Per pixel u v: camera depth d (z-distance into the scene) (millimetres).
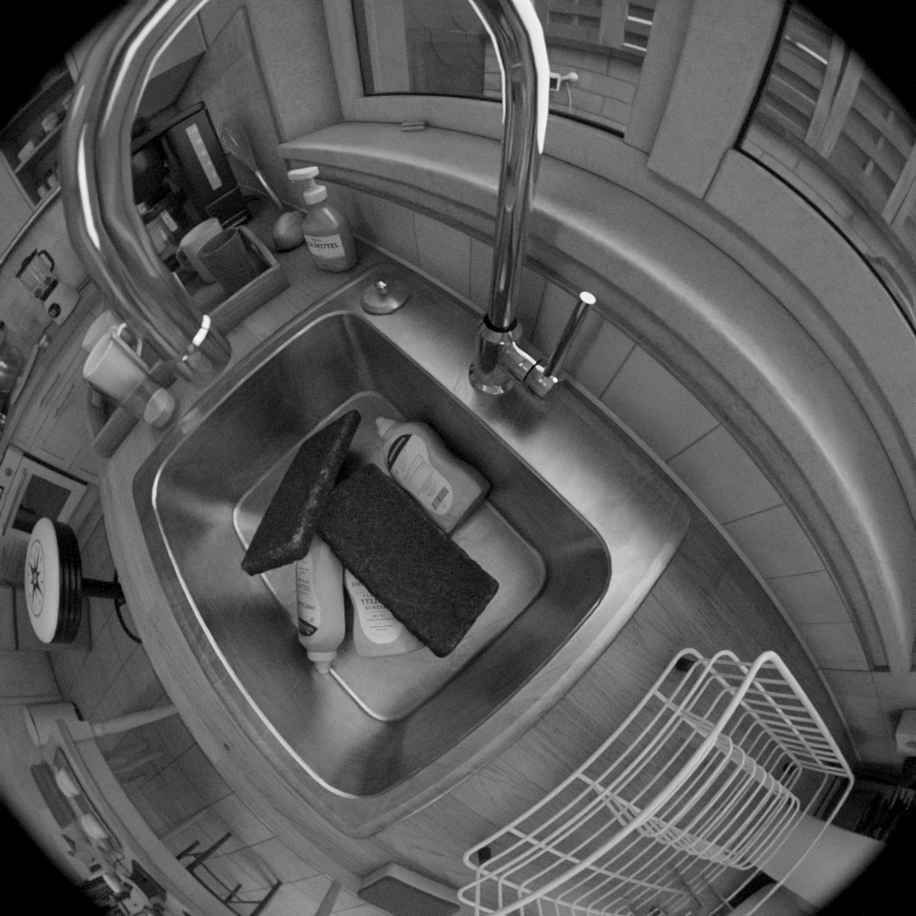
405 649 345
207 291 409
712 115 92
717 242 193
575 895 122
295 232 417
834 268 99
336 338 412
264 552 290
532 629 328
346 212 405
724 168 123
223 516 426
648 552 270
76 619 409
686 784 176
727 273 182
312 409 475
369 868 148
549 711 224
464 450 404
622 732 212
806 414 135
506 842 169
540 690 230
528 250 256
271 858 564
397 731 321
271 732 207
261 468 465
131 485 294
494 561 436
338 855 153
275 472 480
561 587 362
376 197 328
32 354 457
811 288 129
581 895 121
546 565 428
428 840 170
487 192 212
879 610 93
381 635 350
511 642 343
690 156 138
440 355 345
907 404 79
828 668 176
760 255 164
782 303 174
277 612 387
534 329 323
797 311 164
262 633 321
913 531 94
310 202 299
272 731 208
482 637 399
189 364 82
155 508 284
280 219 406
